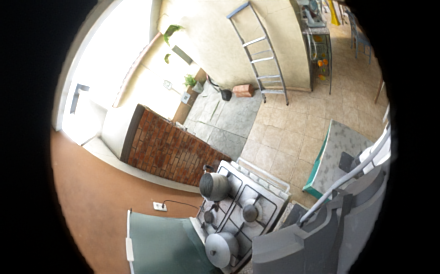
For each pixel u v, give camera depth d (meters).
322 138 0.862
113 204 0.345
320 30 0.363
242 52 1.320
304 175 0.919
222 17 0.871
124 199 0.460
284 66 1.107
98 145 0.560
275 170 1.215
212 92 3.399
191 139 1.261
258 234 0.401
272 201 0.433
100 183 0.347
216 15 0.865
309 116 1.065
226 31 1.073
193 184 1.431
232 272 0.358
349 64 0.479
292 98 1.336
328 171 0.268
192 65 3.860
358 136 0.162
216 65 1.928
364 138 0.127
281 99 1.483
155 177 1.016
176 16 0.971
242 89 1.984
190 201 1.038
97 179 0.338
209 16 0.905
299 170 0.985
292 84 1.279
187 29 1.229
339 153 0.243
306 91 1.171
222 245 0.372
